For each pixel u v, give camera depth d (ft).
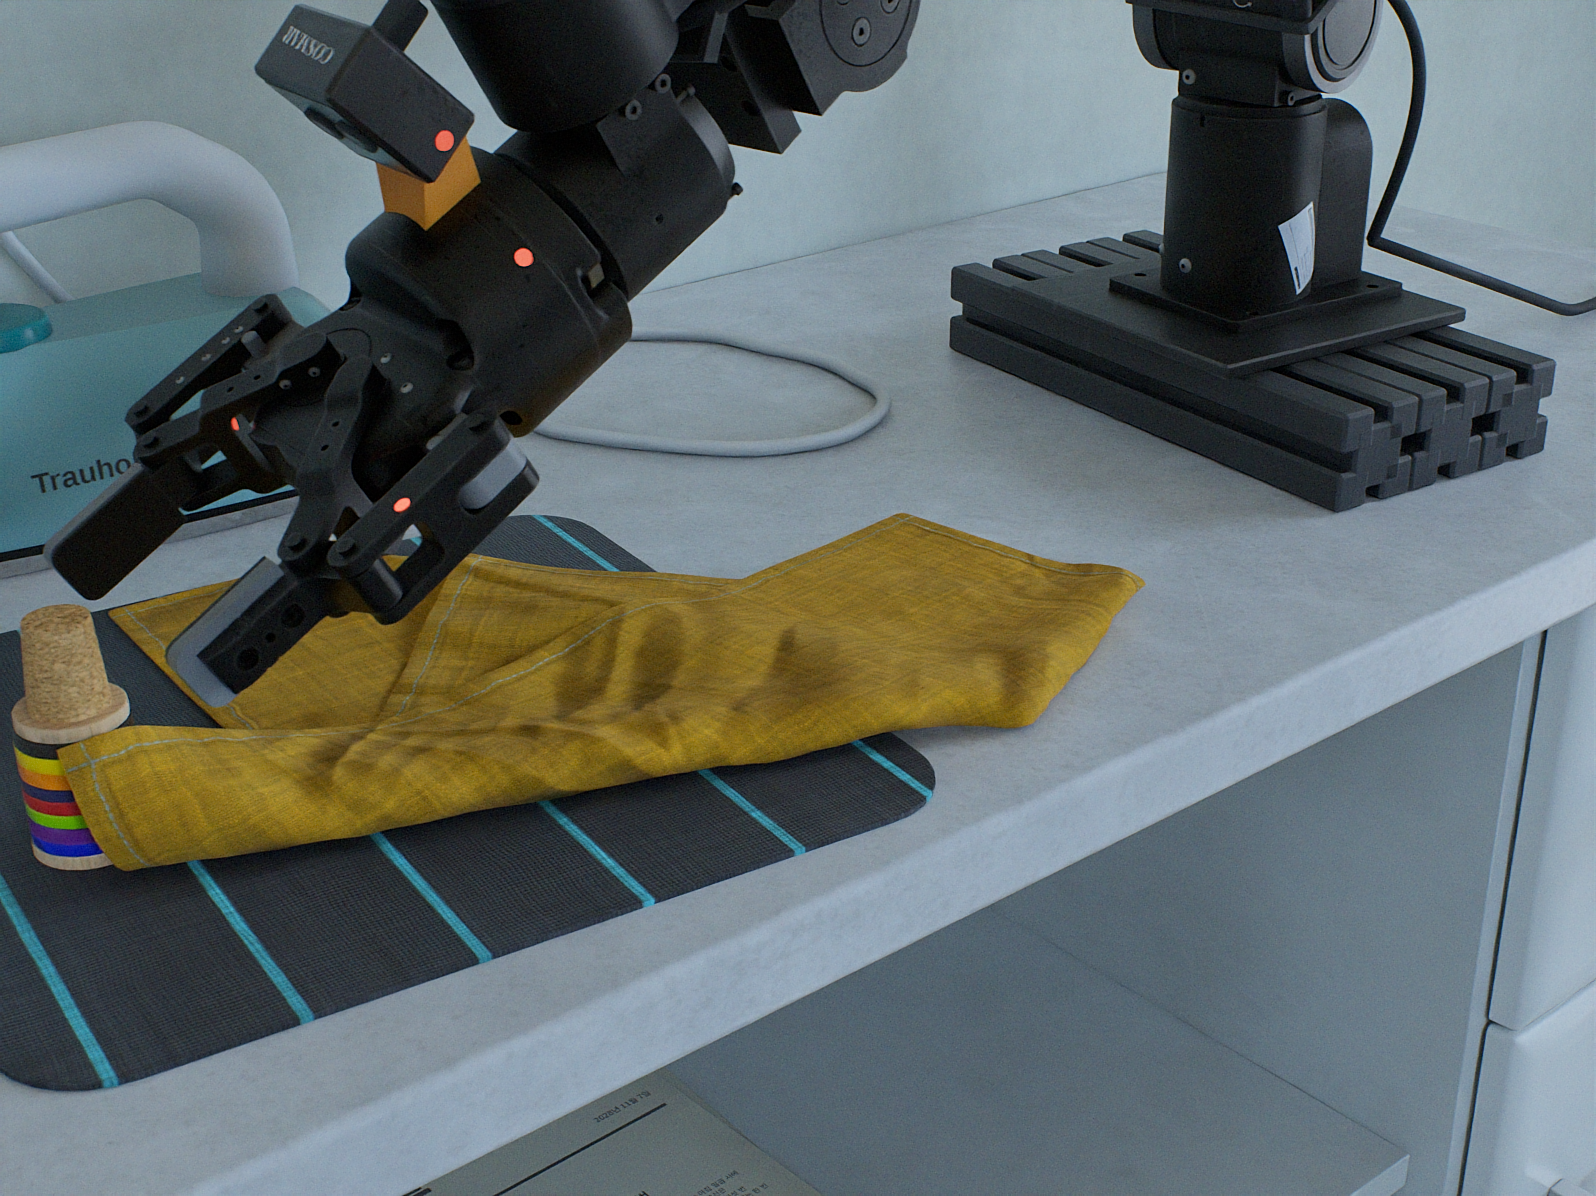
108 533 2.040
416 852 1.976
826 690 2.170
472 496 1.868
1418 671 2.449
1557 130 5.313
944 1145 3.252
